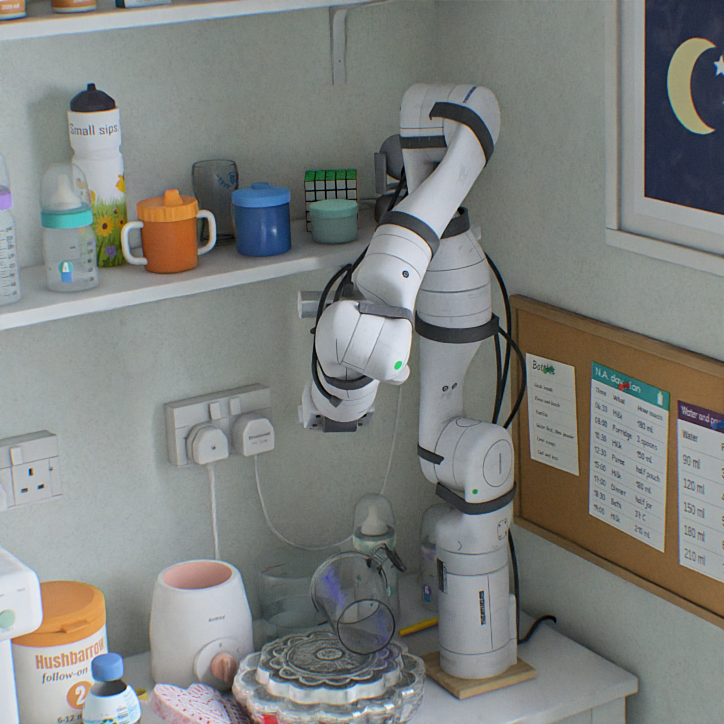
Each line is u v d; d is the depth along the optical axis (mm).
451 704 2274
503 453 2242
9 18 2004
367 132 2480
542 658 2385
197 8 2086
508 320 2376
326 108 2438
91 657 2211
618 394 2274
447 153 2071
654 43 2100
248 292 2438
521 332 2433
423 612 2537
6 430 2297
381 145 2381
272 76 2384
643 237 2172
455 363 2218
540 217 2371
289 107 2407
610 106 2178
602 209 2256
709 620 2198
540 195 2362
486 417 2570
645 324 2226
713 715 2254
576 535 2411
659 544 2259
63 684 2197
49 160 2246
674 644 2295
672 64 2080
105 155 2202
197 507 2472
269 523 2476
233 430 2427
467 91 2100
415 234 2024
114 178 2212
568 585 2472
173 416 2384
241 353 2454
